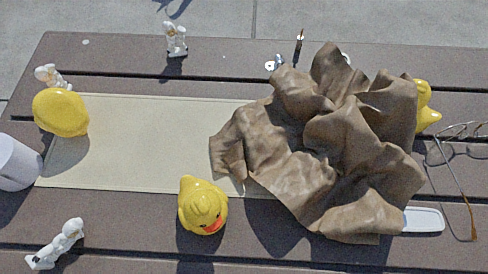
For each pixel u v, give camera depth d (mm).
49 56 503
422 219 366
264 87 470
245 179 396
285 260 352
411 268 350
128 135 428
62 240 333
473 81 474
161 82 476
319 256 352
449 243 358
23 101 459
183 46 488
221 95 463
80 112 390
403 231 365
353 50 507
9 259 351
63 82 451
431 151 416
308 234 364
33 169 388
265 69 488
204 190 313
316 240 360
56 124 376
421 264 347
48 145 423
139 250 356
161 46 513
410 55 501
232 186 391
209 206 299
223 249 356
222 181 395
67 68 490
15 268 347
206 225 308
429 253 353
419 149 418
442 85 471
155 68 489
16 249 364
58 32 541
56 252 331
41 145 423
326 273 343
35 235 364
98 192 390
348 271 346
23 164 371
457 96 461
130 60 498
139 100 457
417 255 352
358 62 494
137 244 359
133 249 356
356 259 350
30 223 371
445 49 518
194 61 496
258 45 513
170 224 370
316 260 350
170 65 492
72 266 348
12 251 356
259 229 367
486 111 447
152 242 360
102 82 476
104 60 498
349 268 353
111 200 385
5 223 371
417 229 359
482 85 471
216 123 437
